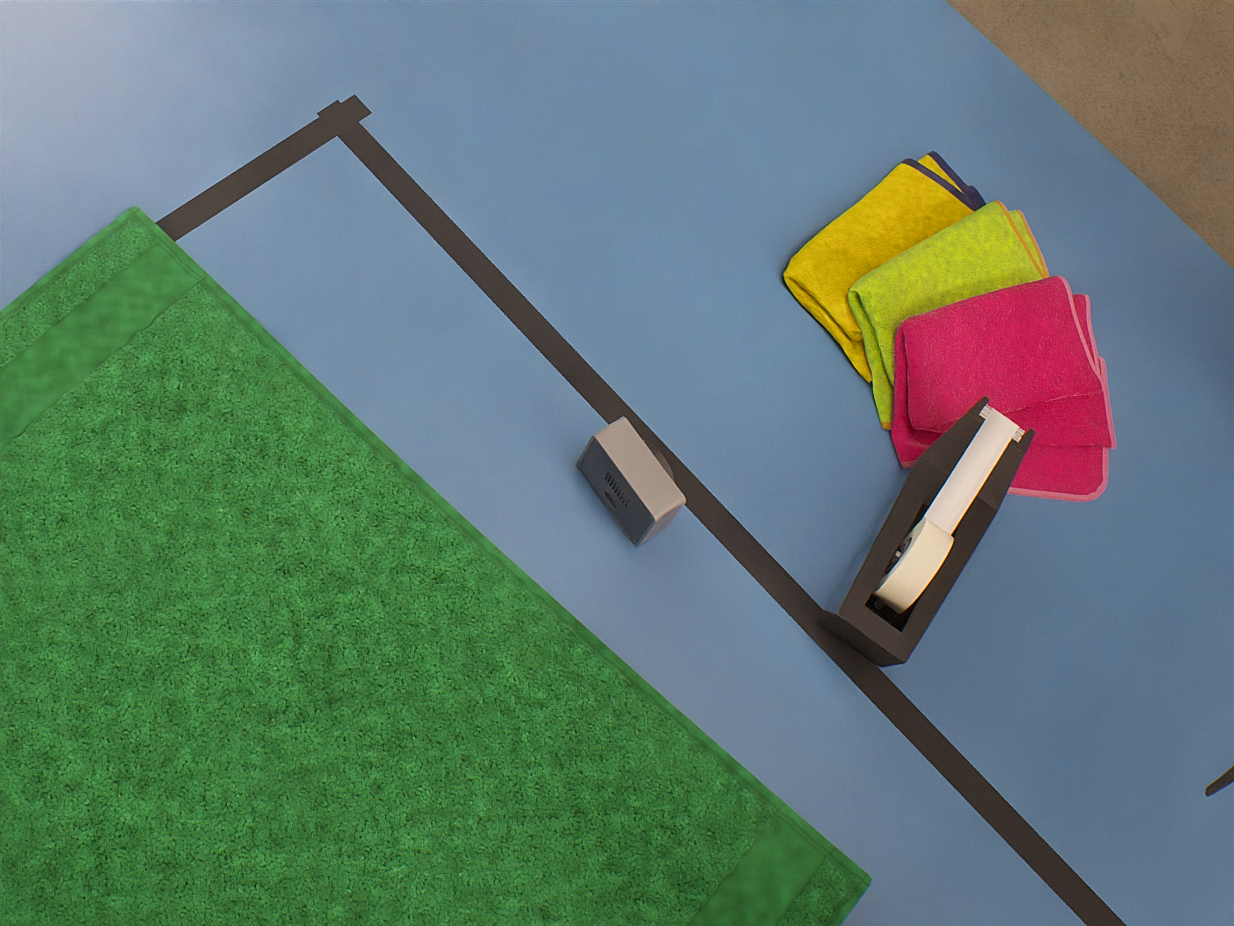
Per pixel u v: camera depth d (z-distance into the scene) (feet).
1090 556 3.094
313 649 2.852
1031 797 2.817
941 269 3.313
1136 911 2.706
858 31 3.754
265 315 3.216
